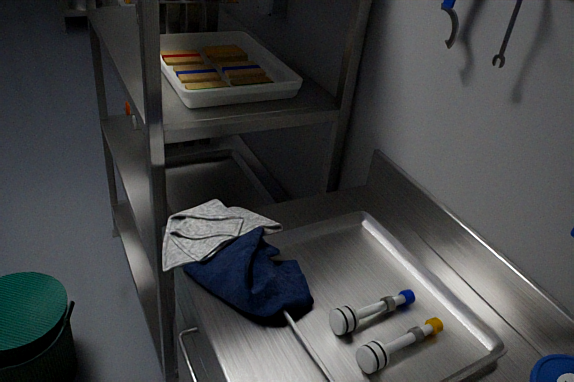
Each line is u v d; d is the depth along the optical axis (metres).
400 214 1.060
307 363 0.727
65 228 2.261
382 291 0.868
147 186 1.560
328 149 1.244
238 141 1.868
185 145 1.790
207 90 1.056
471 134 0.864
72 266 2.063
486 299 0.871
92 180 2.605
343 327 0.749
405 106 1.013
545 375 0.630
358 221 1.031
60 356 1.493
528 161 0.765
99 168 2.708
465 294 0.884
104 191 2.534
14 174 2.579
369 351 0.701
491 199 0.848
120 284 2.007
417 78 0.965
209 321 0.775
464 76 0.855
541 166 0.745
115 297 1.946
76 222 2.305
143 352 1.745
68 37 4.477
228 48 1.379
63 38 4.441
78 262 2.087
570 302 0.738
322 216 1.041
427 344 0.777
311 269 0.898
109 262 2.106
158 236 1.127
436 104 0.930
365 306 0.834
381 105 1.087
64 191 2.499
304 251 0.938
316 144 1.392
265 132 1.712
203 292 0.826
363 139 1.174
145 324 1.850
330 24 1.216
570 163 0.700
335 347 0.755
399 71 1.011
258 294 0.773
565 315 0.727
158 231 1.118
